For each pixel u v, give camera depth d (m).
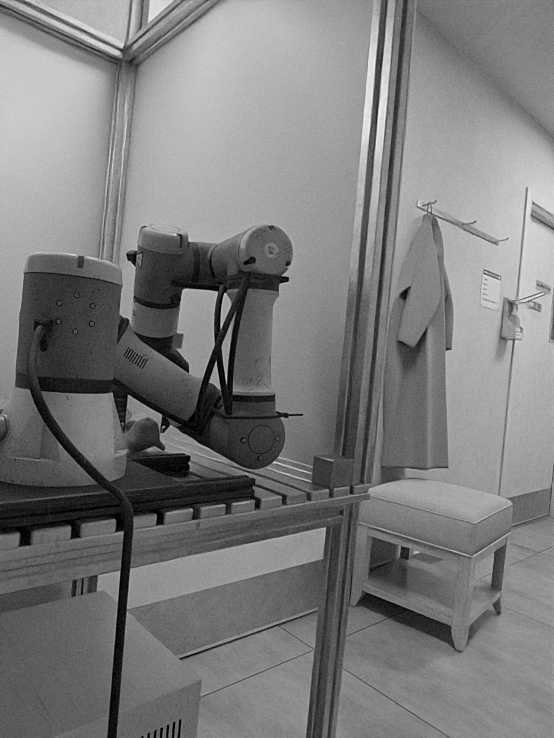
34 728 0.619
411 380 2.287
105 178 1.326
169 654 0.805
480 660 1.728
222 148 1.010
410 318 2.166
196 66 1.104
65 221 1.269
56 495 0.419
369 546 2.051
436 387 2.281
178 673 0.758
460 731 1.363
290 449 0.818
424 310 2.200
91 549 0.450
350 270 0.696
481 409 2.852
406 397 2.284
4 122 1.163
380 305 0.686
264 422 0.594
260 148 0.921
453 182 2.516
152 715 0.697
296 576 1.886
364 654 1.707
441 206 2.460
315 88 0.826
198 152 1.075
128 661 0.776
